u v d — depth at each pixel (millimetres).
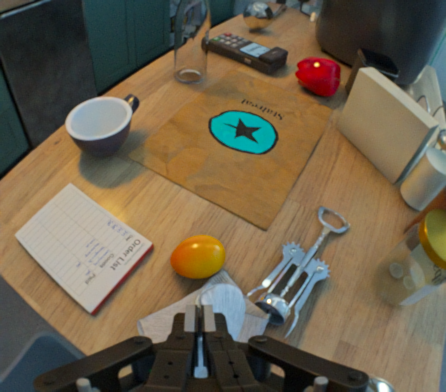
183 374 95
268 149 465
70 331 271
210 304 174
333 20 642
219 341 129
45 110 1463
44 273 305
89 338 270
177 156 430
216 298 188
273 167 433
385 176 458
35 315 1050
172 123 477
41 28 1163
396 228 399
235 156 438
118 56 1838
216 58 635
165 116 492
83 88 1661
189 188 402
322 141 495
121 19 1668
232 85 561
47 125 1528
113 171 409
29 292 287
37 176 389
